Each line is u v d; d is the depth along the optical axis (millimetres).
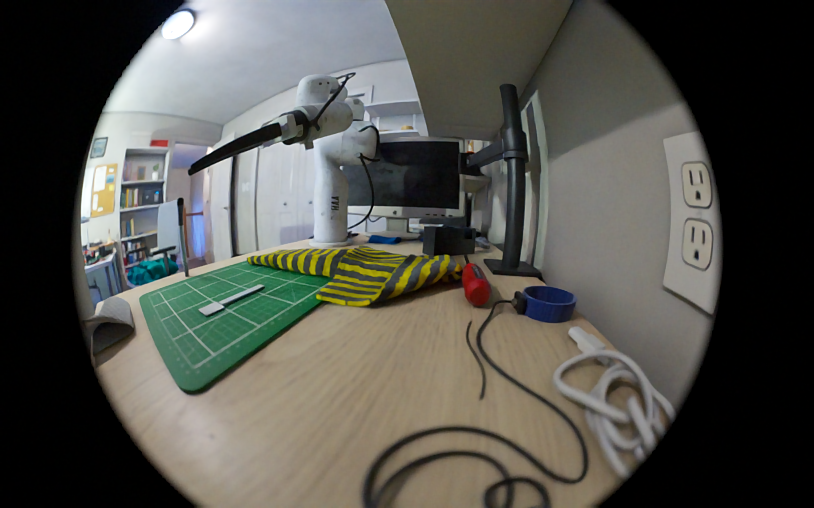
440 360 118
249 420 54
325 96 334
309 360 110
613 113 83
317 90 308
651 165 54
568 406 58
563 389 62
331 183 479
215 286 188
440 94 398
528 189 374
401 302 207
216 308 137
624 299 99
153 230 1155
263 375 87
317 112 285
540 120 266
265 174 2023
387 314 181
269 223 2120
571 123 172
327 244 491
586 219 176
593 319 144
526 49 167
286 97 1753
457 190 654
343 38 1035
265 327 132
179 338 81
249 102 1744
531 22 100
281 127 227
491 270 316
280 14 536
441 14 141
